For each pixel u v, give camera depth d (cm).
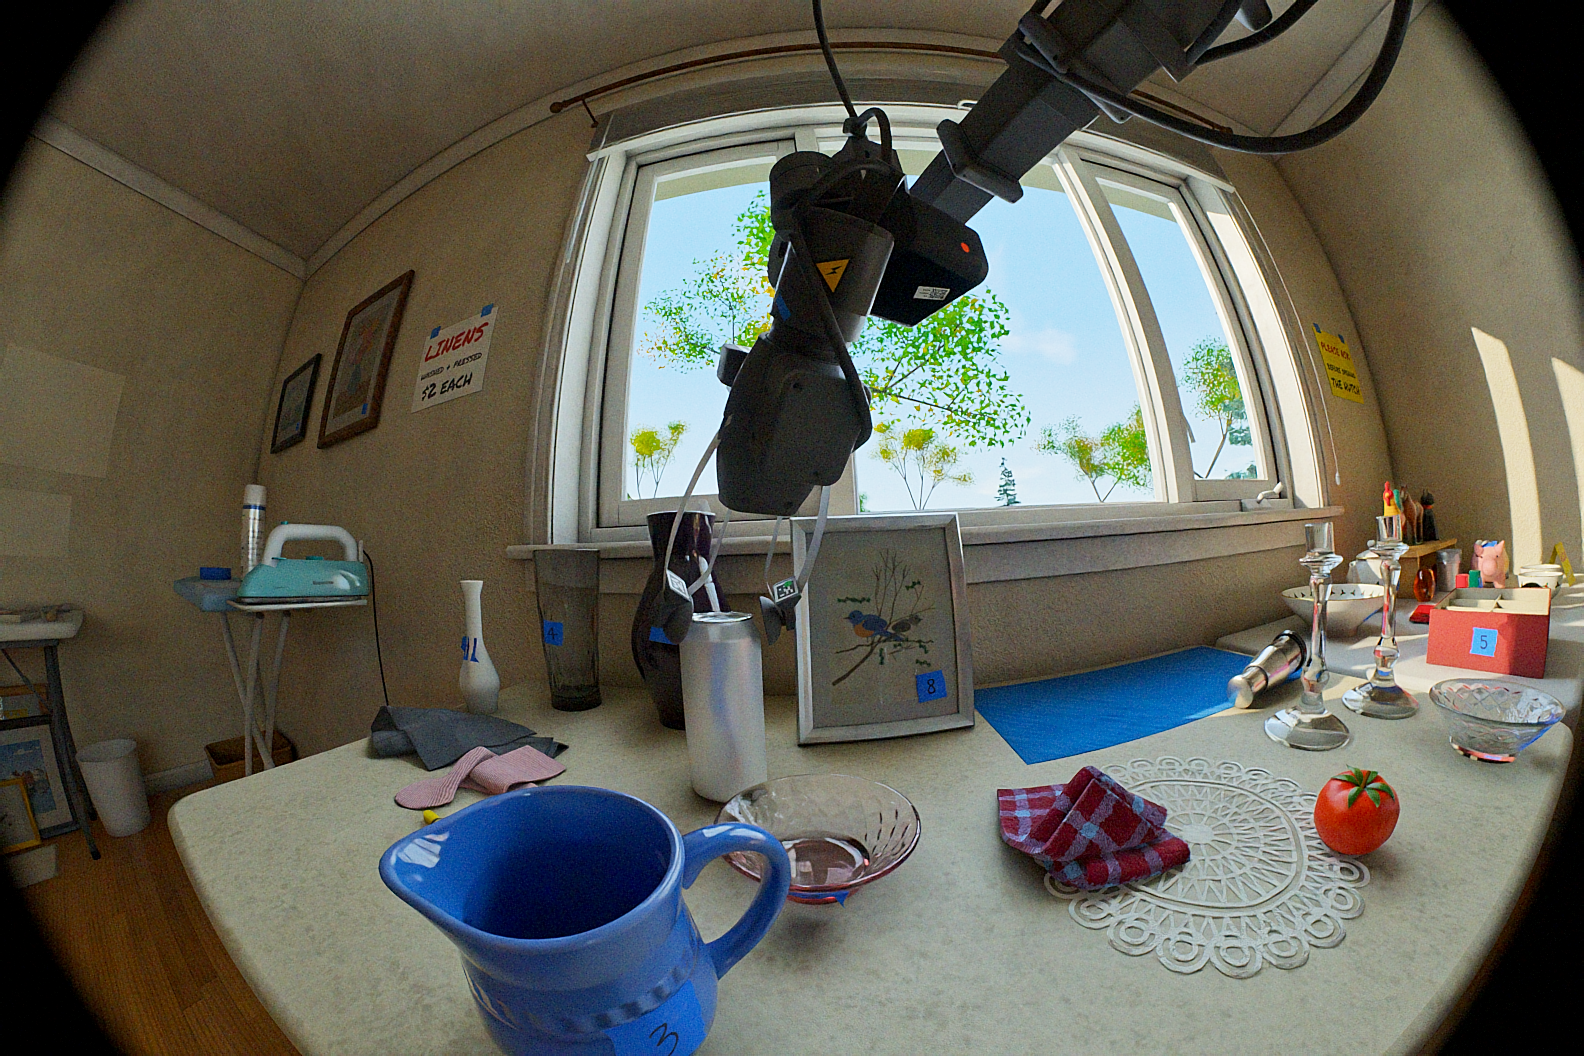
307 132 44.2
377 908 10.2
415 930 10.1
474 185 83.8
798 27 66.4
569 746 38.4
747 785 29.5
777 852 12.7
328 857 11.7
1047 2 6.6
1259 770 15.6
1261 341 58.5
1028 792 24.6
